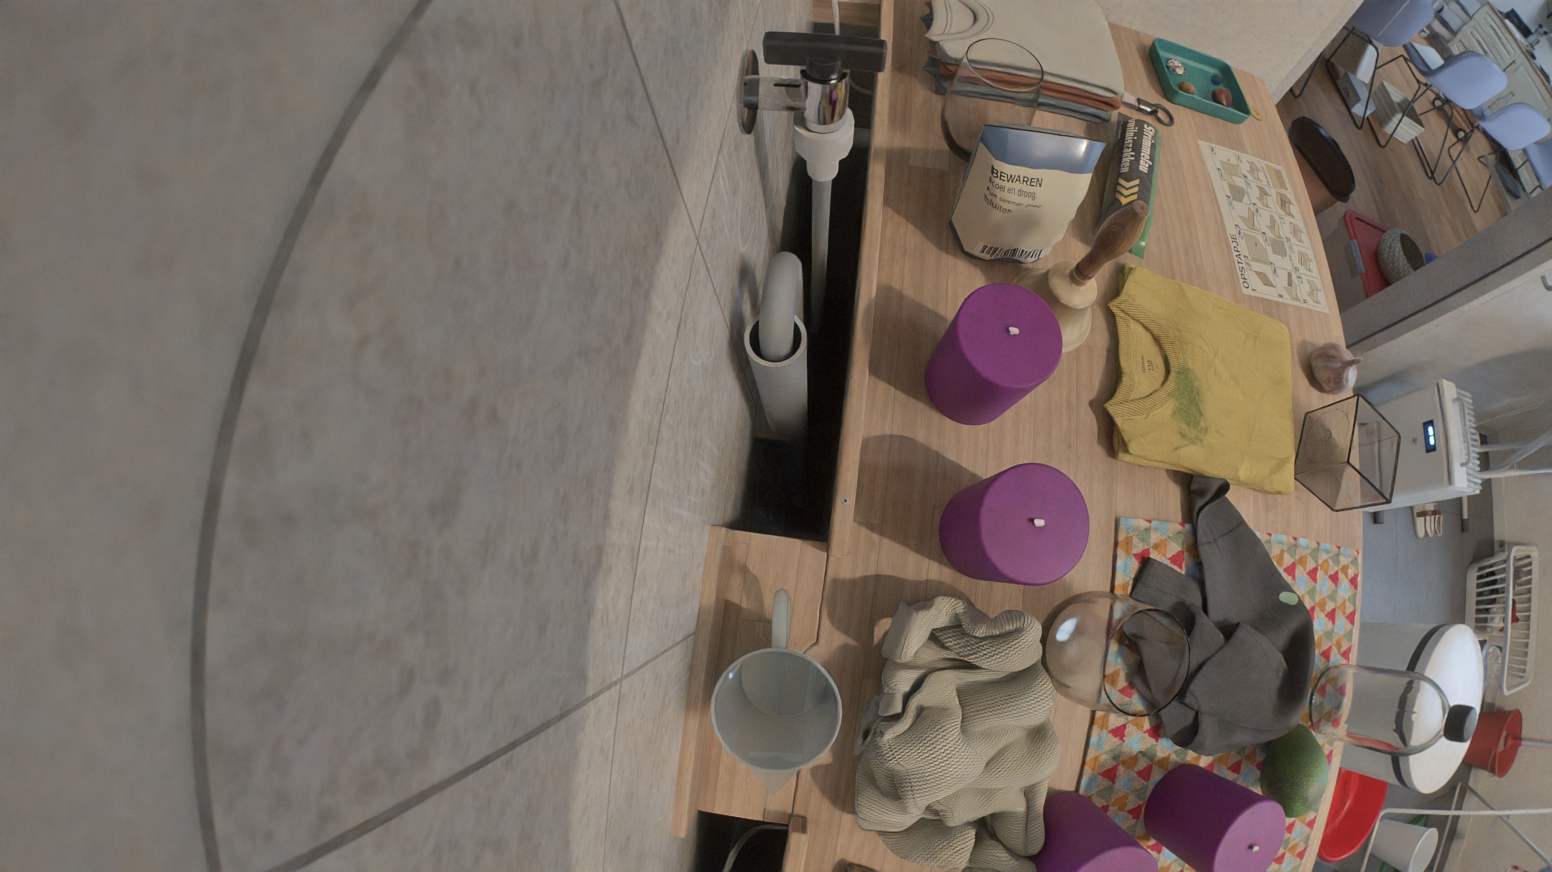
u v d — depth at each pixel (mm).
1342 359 385
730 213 309
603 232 148
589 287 145
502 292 104
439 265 83
